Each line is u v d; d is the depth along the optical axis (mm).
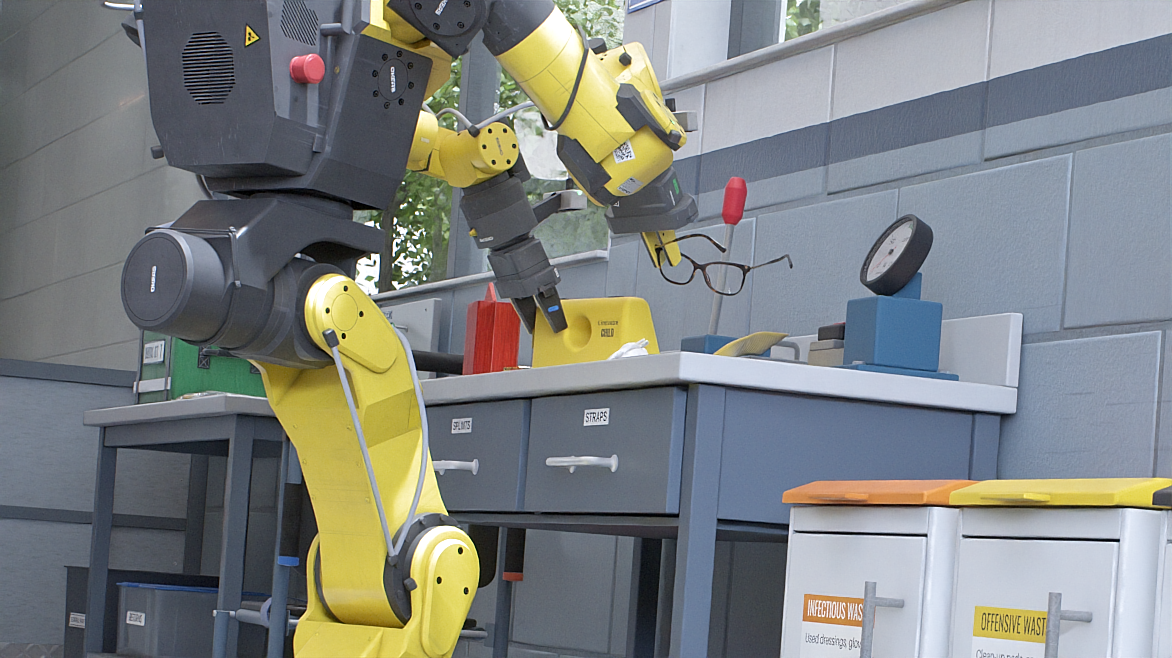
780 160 4243
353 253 3400
